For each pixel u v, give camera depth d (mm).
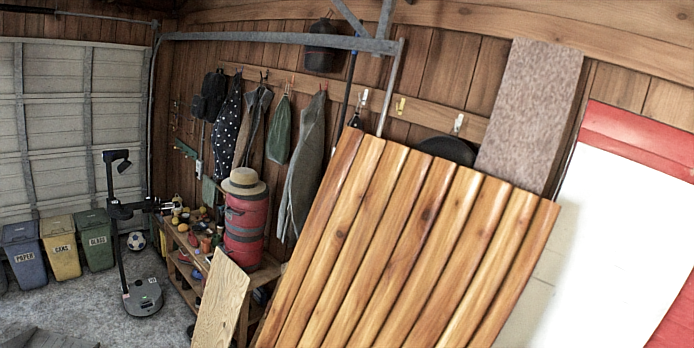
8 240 1640
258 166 1911
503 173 937
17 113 1780
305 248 1304
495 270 865
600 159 782
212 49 2251
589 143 814
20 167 1937
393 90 1287
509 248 854
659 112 645
